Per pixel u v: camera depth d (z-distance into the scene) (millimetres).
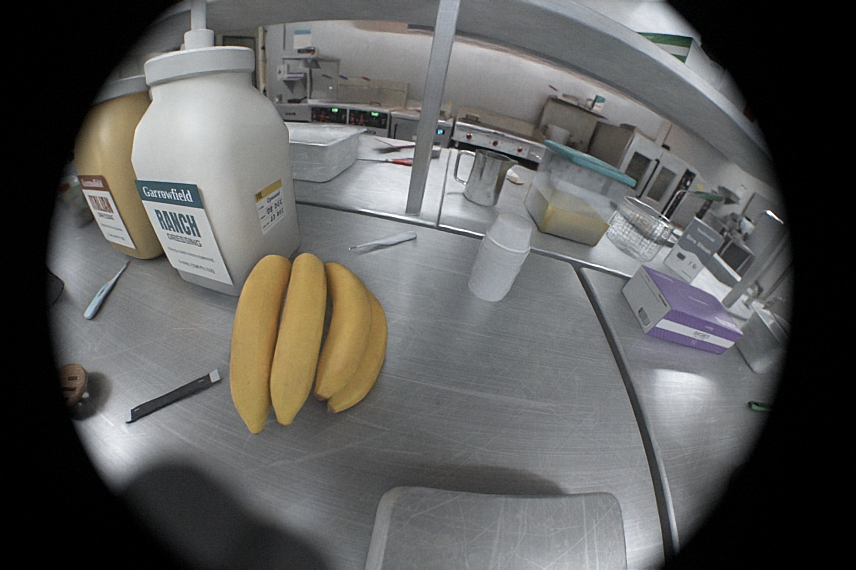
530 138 2284
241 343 156
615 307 386
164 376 180
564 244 528
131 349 185
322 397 174
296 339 163
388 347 264
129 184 206
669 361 304
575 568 92
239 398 147
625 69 327
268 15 367
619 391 257
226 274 233
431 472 178
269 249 273
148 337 203
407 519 116
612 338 336
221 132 161
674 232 969
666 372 287
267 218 254
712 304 341
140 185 167
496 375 258
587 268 468
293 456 167
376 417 206
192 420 162
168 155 148
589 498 129
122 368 167
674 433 212
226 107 160
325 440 183
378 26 2049
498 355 278
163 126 136
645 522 139
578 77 2087
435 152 866
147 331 207
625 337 332
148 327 211
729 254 2623
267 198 244
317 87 2559
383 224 453
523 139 1986
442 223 492
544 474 182
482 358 272
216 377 193
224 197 188
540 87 2263
